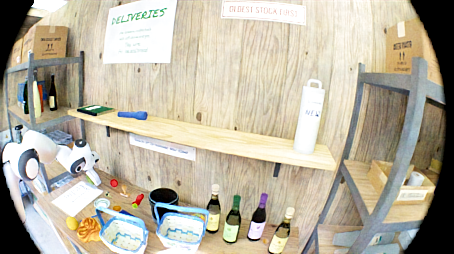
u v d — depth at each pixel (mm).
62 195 853
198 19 830
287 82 790
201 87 901
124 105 1057
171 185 1085
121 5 923
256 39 784
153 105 997
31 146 446
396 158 334
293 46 747
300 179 865
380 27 594
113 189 1066
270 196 927
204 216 974
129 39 953
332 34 683
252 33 782
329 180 824
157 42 910
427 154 613
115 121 867
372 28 615
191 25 846
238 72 840
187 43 872
